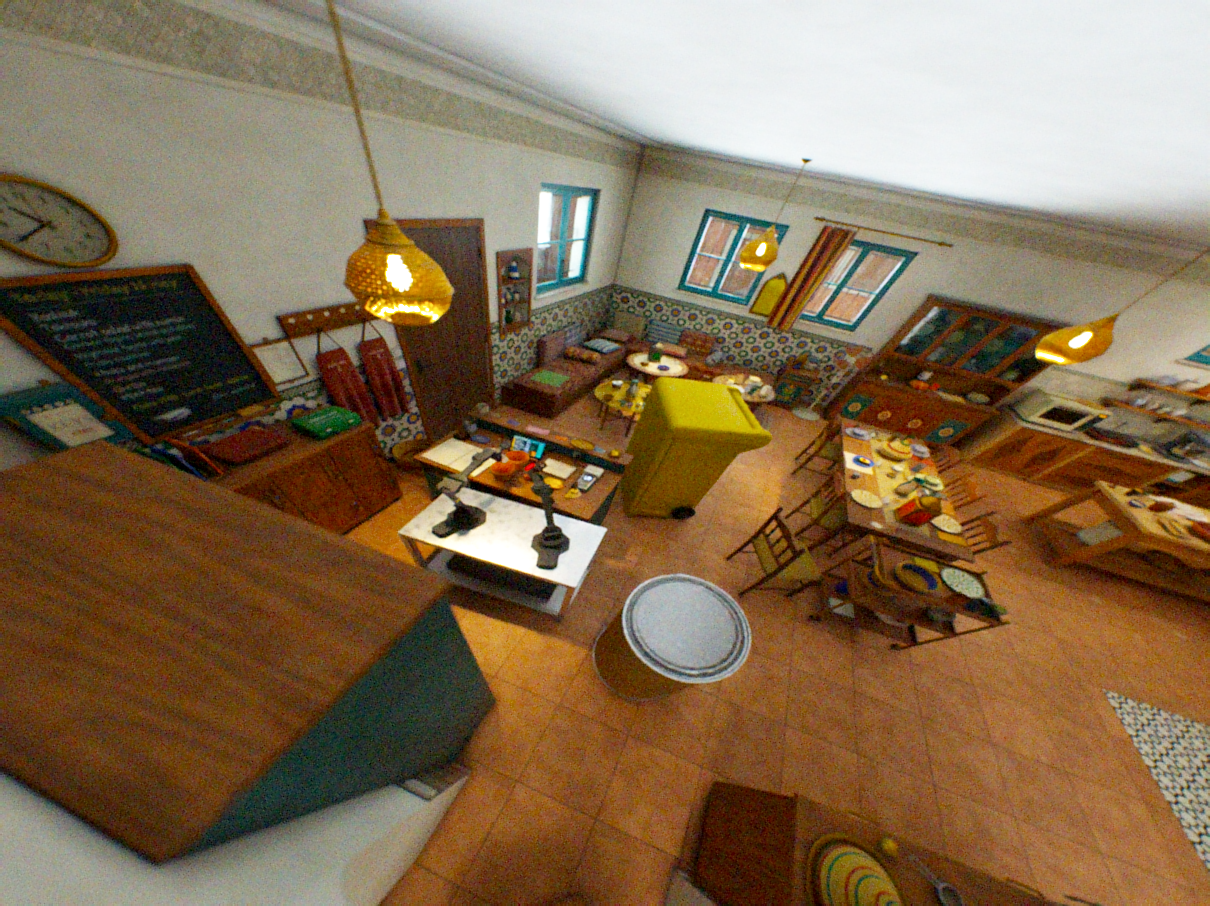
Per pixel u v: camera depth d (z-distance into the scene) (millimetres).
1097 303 3822
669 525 3240
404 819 702
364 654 458
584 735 1947
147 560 505
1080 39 648
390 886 1160
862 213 3920
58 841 293
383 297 933
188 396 1739
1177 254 3405
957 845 1835
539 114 2676
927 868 1178
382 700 560
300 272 1887
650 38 1042
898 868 1167
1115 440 4240
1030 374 4304
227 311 1713
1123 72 725
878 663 2531
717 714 2126
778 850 1225
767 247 3203
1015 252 3751
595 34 1097
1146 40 614
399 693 610
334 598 505
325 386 2319
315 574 527
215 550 532
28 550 491
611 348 5016
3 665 396
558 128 2900
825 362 5170
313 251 1889
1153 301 3677
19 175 1103
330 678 433
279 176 1629
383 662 493
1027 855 1848
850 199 3872
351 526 2614
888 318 4537
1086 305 3861
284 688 418
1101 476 4881
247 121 1463
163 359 1598
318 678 431
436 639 632
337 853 468
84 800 332
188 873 322
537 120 2684
